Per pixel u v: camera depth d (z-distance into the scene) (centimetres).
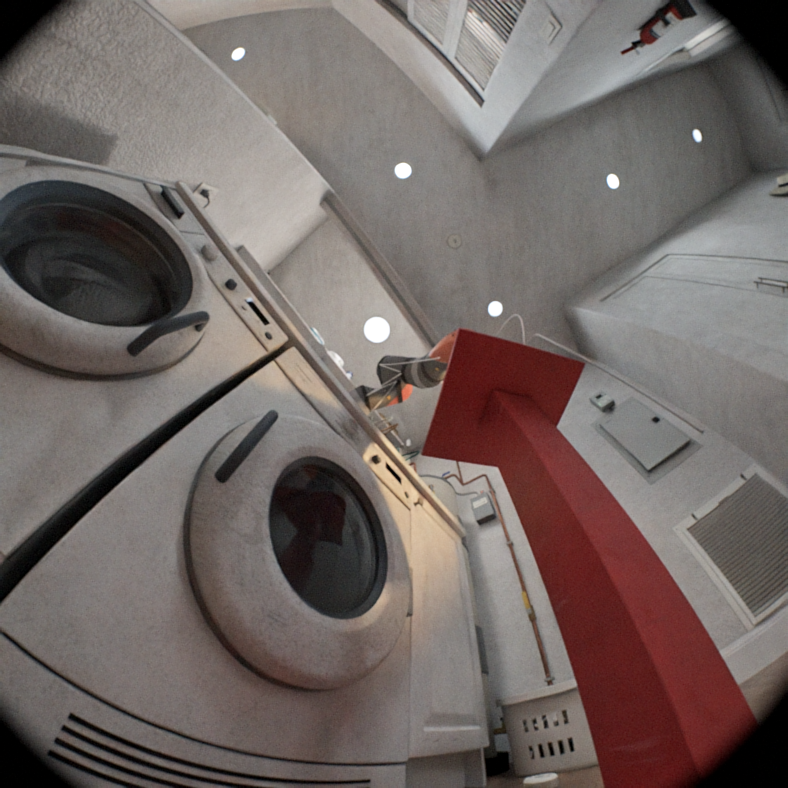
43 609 8.8
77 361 20.1
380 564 47.5
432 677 40.7
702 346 80.4
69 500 15.9
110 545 17.1
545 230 191.2
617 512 25.3
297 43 130.0
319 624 27.5
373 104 158.4
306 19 117.3
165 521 23.6
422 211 196.2
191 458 31.1
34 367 16.7
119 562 17.0
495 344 53.5
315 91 153.5
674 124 118.2
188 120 46.6
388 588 42.9
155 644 14.9
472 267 211.9
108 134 32.3
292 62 139.4
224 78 38.6
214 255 55.4
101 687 8.6
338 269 221.0
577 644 17.1
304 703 21.2
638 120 128.2
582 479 31.1
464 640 58.9
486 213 191.8
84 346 20.4
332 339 247.7
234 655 20.3
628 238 180.7
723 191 131.6
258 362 64.5
